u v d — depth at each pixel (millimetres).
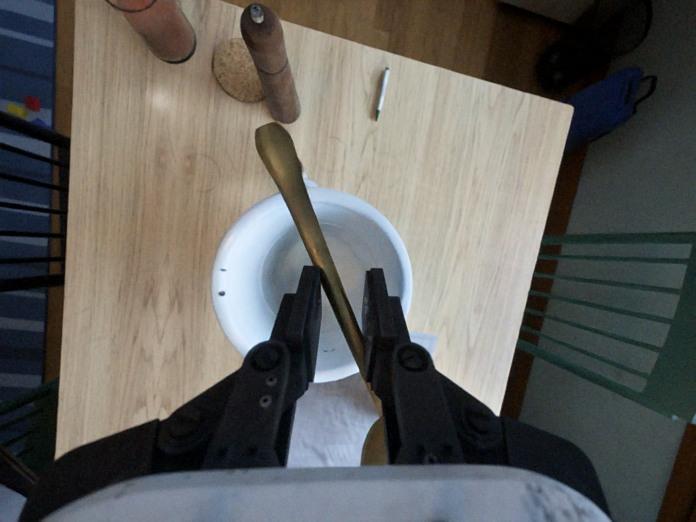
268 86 340
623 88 944
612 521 50
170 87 406
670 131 920
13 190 1014
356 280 408
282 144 119
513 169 499
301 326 74
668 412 502
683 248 838
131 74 397
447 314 519
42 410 711
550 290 1283
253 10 254
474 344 536
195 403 61
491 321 535
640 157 997
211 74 411
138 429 58
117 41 390
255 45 274
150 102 405
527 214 515
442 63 1171
